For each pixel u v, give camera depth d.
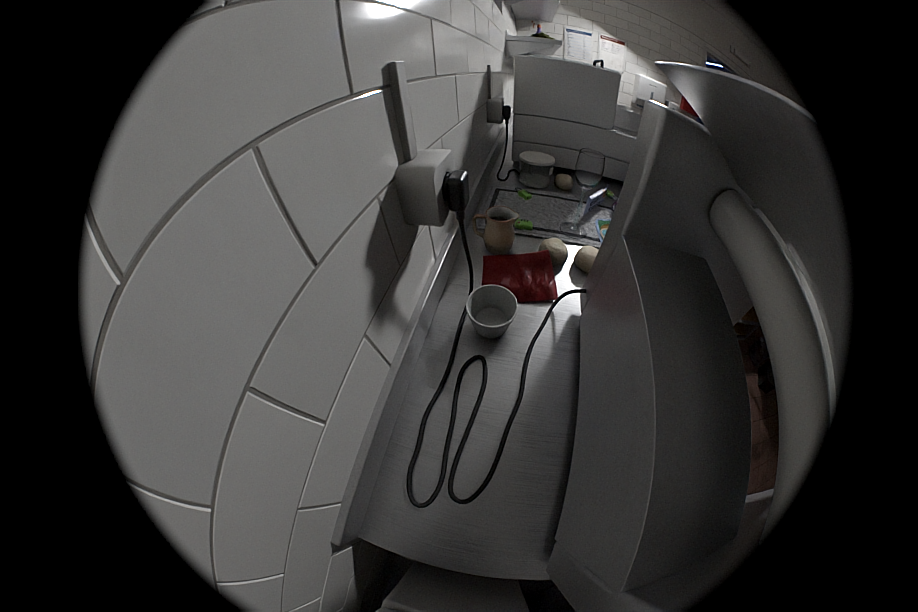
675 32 0.502
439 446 0.290
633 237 0.241
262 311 0.113
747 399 0.100
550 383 0.338
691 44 0.496
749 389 0.817
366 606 0.159
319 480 0.159
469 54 0.355
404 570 0.334
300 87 0.090
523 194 0.643
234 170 0.074
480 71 0.458
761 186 0.071
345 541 0.160
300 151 0.115
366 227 0.213
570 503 0.192
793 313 0.050
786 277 0.062
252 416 0.100
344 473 0.203
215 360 0.078
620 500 0.114
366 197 0.201
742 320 0.948
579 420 0.270
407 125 0.218
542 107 0.614
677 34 0.506
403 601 0.119
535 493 0.238
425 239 0.365
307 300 0.154
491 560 0.176
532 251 0.518
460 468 0.269
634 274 0.205
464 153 0.478
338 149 0.149
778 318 0.067
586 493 0.171
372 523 0.210
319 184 0.142
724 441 0.088
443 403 0.330
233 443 0.079
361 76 0.136
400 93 0.186
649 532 0.067
